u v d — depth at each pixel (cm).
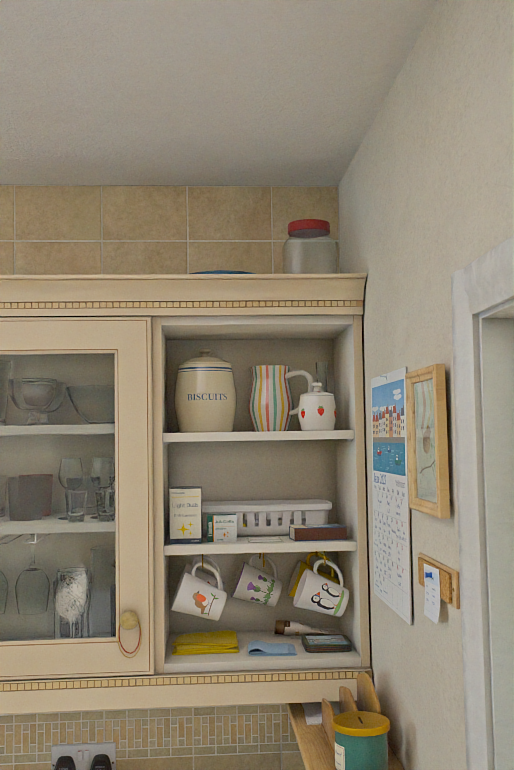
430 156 130.3
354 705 157.9
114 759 204.3
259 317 183.0
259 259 214.2
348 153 192.0
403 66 146.8
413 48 140.0
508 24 97.4
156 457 180.0
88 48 139.1
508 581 106.2
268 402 197.2
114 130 175.6
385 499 161.9
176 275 175.9
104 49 139.5
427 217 132.3
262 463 209.5
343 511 199.8
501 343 107.9
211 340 210.5
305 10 127.9
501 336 107.9
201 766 206.3
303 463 210.1
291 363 211.3
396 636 157.4
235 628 206.9
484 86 105.6
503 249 94.5
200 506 184.0
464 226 113.9
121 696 175.0
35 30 132.9
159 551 178.9
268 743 207.6
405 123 145.7
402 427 148.0
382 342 165.9
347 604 196.1
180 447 208.5
